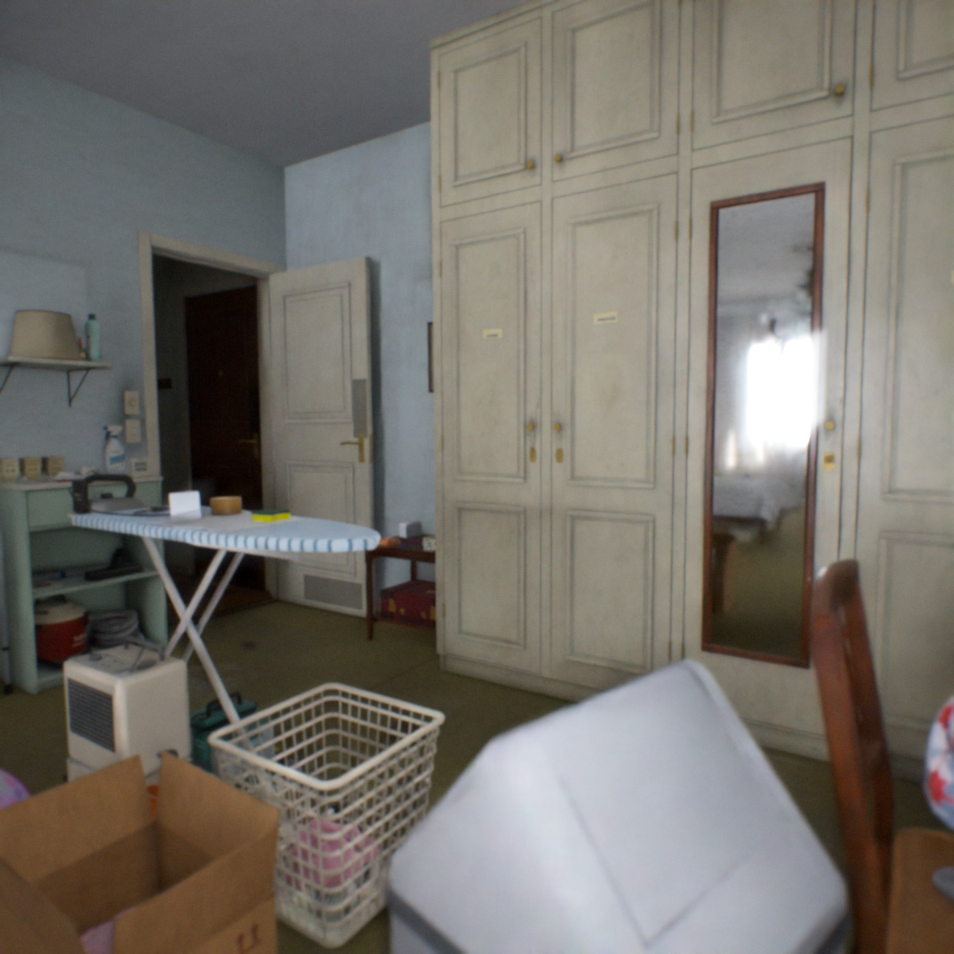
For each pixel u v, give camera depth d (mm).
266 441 4430
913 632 2071
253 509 4720
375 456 4062
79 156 3277
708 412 2358
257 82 3245
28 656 2871
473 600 2975
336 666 3202
